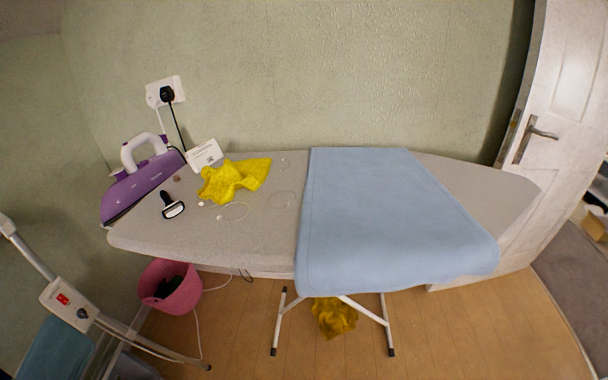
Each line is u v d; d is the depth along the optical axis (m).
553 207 0.608
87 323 0.198
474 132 0.548
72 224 0.430
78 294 0.198
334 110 0.531
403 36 0.405
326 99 0.512
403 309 0.891
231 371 0.628
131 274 0.727
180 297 0.755
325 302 0.915
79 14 0.230
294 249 0.228
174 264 0.959
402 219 0.267
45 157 0.303
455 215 0.268
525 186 0.340
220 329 0.789
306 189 0.340
